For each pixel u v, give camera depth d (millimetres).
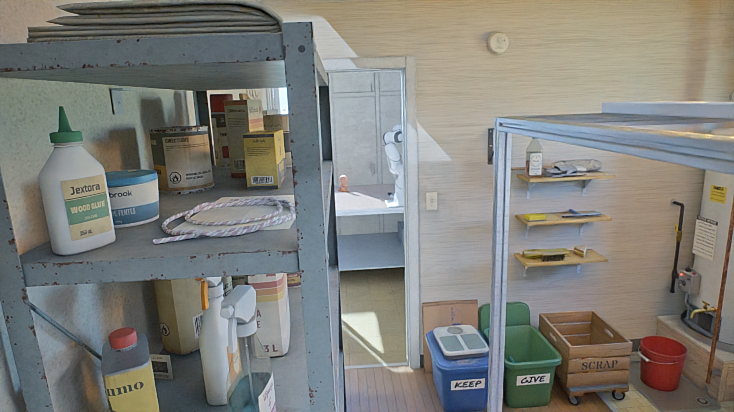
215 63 492
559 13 2773
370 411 2800
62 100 708
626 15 2800
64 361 679
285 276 985
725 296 2756
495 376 767
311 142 508
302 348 956
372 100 5554
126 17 523
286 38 482
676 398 2782
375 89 5528
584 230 3094
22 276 520
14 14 606
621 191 3050
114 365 624
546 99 2883
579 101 2899
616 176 3025
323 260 538
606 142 402
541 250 3009
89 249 560
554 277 3157
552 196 3027
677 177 3054
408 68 2774
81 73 540
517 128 606
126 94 927
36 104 645
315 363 567
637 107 612
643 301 3243
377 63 2756
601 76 2873
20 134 609
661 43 2851
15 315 530
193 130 905
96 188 563
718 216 2737
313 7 2679
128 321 888
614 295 3217
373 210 4402
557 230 3082
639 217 3099
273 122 1212
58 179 525
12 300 525
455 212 3009
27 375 547
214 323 758
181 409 774
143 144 998
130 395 625
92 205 559
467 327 2970
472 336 2853
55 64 476
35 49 471
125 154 911
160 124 1099
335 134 5616
